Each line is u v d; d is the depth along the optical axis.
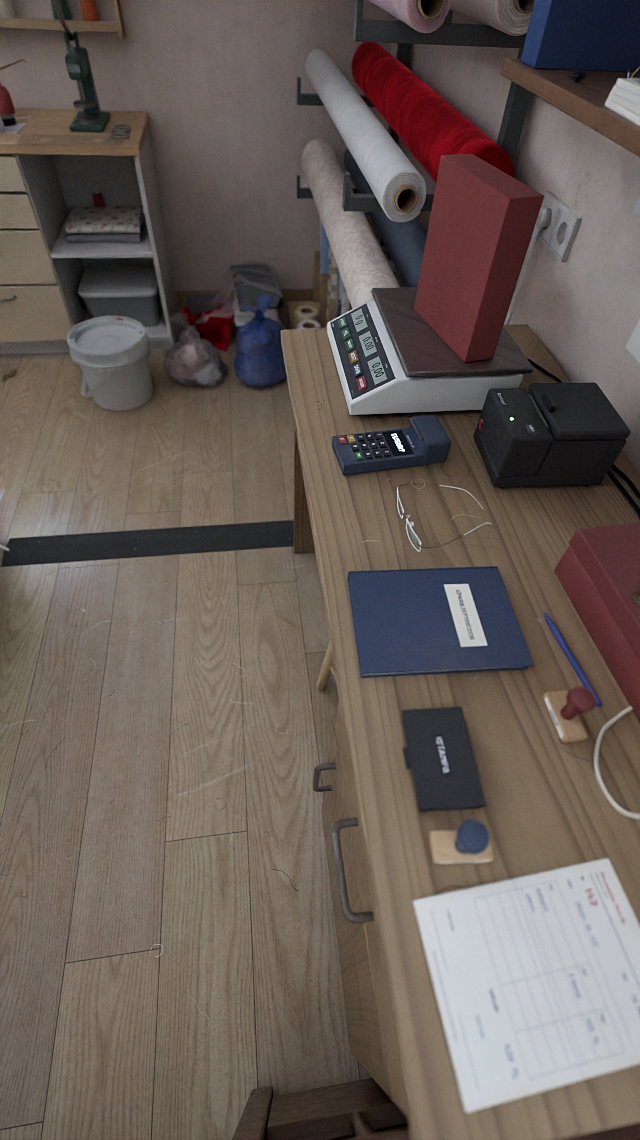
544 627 0.719
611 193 0.977
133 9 1.984
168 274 2.503
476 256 0.837
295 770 1.332
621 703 0.653
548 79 0.743
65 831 1.223
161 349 2.543
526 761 0.603
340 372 1.037
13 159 1.874
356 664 0.671
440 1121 0.420
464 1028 0.453
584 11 0.749
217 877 1.179
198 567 1.724
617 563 0.678
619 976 0.480
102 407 2.237
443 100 1.387
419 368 0.921
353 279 1.449
